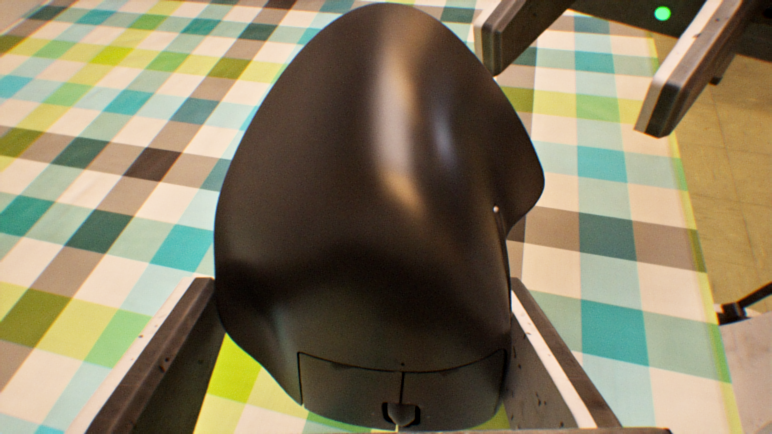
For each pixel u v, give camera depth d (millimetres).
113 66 535
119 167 423
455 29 551
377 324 90
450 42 98
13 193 408
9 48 574
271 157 91
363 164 79
